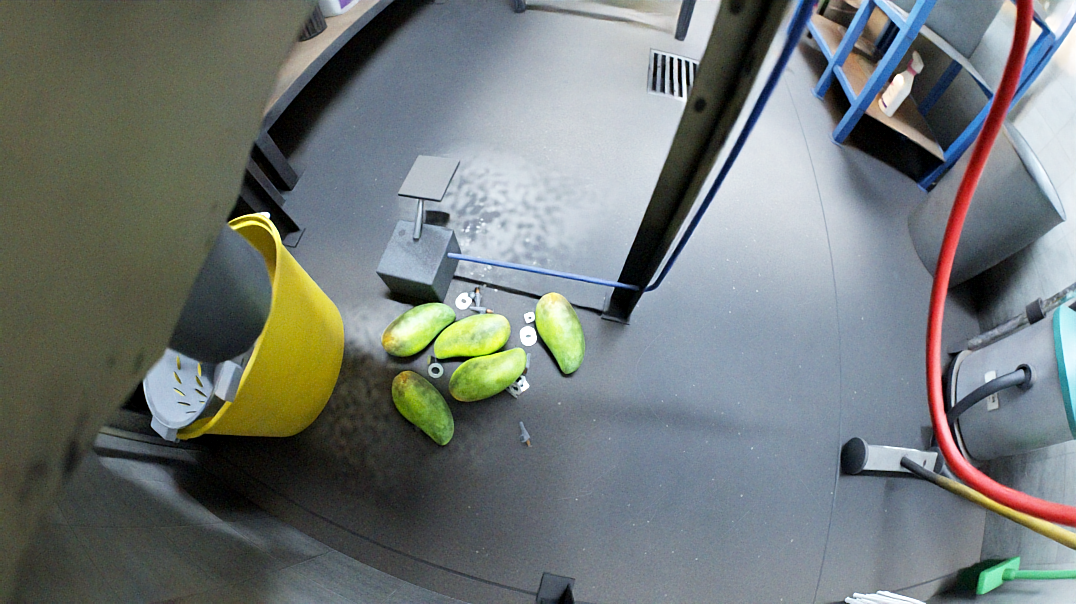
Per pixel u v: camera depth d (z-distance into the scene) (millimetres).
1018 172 364
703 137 333
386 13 1255
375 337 688
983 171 482
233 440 588
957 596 335
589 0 1263
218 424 383
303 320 523
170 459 475
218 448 575
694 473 592
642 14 1223
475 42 1102
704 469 594
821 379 654
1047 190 363
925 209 743
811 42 1285
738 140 301
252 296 245
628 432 624
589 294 727
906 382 640
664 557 533
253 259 254
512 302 720
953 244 192
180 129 84
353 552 524
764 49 203
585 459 606
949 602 327
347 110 967
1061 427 208
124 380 103
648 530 555
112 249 69
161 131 72
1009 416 357
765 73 1092
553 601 494
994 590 256
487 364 614
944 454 185
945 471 513
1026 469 361
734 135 928
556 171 851
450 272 717
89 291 60
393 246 665
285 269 483
